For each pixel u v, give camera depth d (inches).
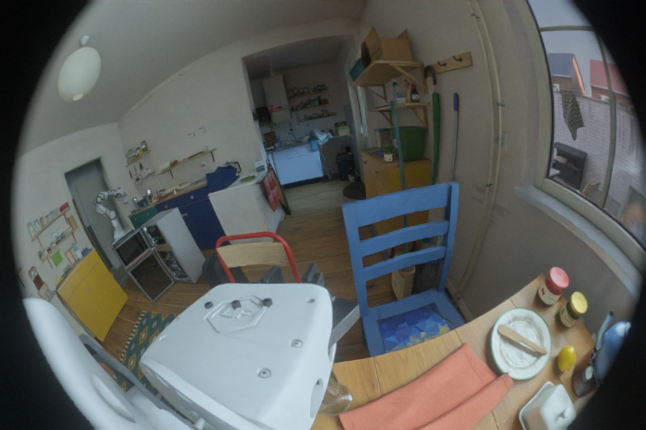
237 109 73.94
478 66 17.98
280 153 135.13
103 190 72.55
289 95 133.81
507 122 17.48
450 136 33.95
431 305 25.41
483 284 29.15
